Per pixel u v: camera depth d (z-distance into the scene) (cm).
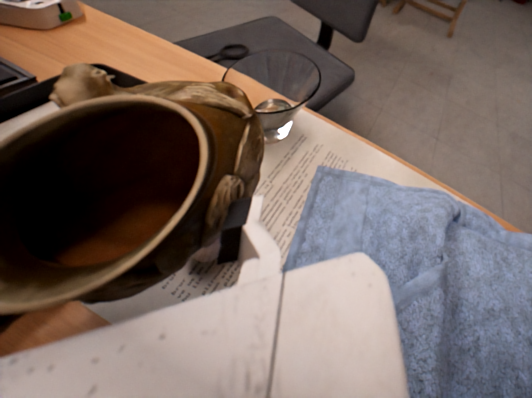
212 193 13.6
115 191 15.7
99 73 13.7
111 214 15.4
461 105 163.9
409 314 22.1
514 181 131.7
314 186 31.3
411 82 167.4
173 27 149.6
